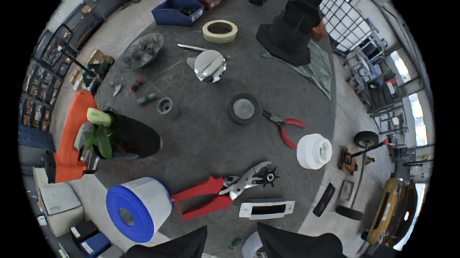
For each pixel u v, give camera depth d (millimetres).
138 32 1253
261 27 299
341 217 1026
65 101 936
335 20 871
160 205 165
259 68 279
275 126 259
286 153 252
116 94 241
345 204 1063
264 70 280
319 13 131
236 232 217
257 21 319
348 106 1313
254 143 250
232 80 268
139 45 249
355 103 1357
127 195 122
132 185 147
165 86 255
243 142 248
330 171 1120
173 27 290
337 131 1211
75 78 774
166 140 238
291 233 53
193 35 286
